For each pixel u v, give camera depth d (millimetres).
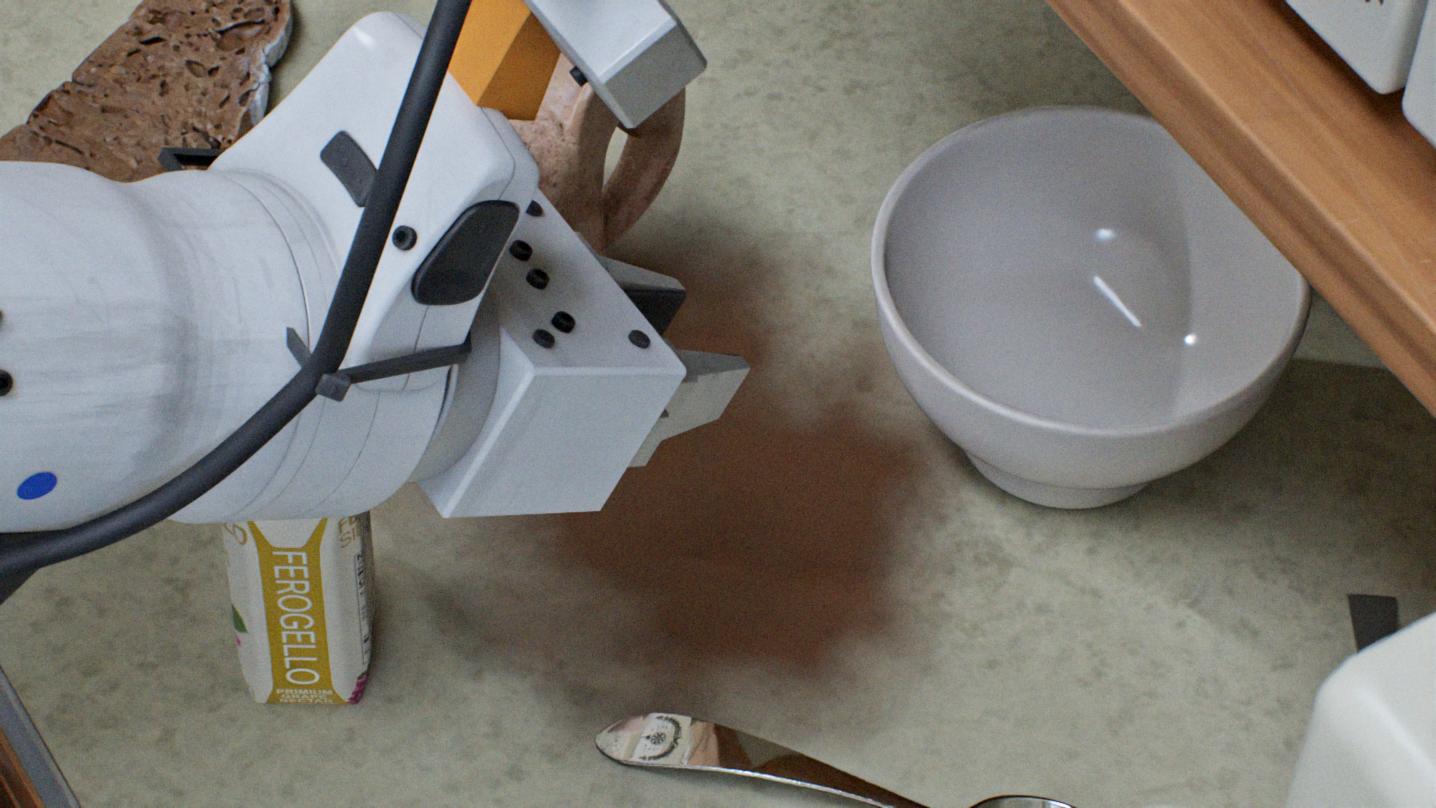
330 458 848
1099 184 1149
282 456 836
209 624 1090
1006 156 1139
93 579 1100
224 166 870
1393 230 640
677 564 1111
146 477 813
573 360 895
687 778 1059
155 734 1063
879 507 1129
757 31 1268
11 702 1069
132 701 1070
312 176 853
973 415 1060
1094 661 1092
